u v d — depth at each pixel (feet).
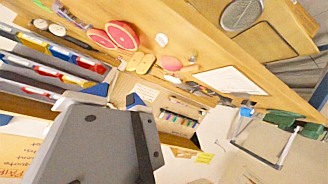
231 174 4.603
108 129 0.219
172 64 1.255
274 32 1.995
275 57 2.581
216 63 1.007
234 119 4.417
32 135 2.429
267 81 0.990
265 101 1.549
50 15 1.391
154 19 0.735
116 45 1.314
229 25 2.162
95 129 0.198
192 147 3.096
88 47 2.217
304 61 2.995
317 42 2.370
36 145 2.474
